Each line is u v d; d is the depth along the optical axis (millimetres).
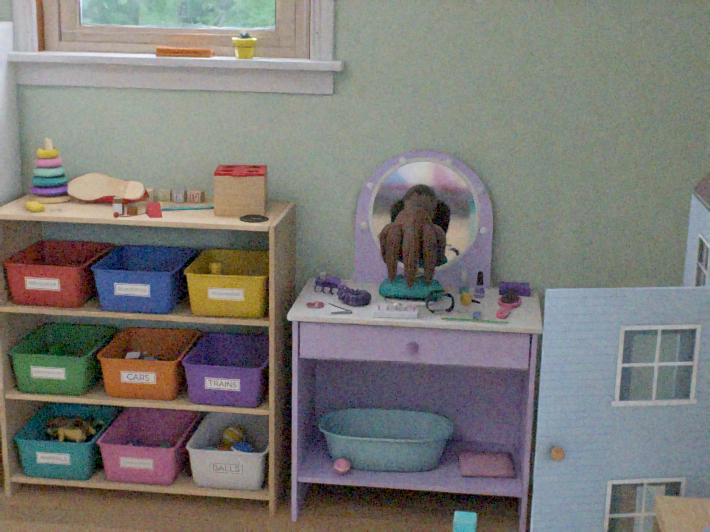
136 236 3407
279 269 3078
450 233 3244
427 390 3376
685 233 3211
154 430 3478
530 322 2961
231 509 3230
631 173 3187
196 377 3122
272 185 3318
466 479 3141
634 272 3256
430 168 3204
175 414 3461
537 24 3116
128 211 3072
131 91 3297
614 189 3204
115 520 3152
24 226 3281
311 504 3270
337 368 3392
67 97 3324
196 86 3255
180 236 3391
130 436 3473
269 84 3228
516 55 3143
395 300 3093
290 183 3310
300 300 3117
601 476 1826
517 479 3148
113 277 3074
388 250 3034
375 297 3161
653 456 1829
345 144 3262
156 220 3015
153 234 3399
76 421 3363
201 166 3329
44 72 3297
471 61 3162
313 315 2987
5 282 3167
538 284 3298
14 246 3217
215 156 3316
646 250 3236
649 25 3082
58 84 3301
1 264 3135
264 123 3275
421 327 2958
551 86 3153
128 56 3203
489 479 3144
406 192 3229
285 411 3295
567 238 3255
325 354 3028
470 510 3254
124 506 3235
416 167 3208
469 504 3290
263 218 3042
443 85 3187
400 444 3137
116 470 3234
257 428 3445
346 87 3221
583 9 3091
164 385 3156
